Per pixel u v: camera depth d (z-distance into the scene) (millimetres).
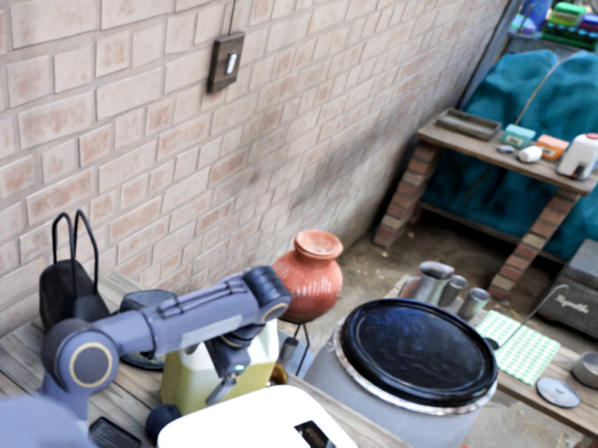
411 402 1383
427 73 2694
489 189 3288
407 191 3191
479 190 3314
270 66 1643
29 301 1446
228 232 2081
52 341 719
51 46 1053
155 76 1306
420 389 1367
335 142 2338
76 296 1124
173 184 1629
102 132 1284
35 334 1403
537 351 1814
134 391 1286
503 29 3170
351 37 1909
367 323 1543
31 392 1276
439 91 3005
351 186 2822
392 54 2251
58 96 1134
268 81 1685
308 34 1697
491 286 3163
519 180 3134
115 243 1585
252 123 1756
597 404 1672
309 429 928
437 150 3001
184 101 1441
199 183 1725
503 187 3185
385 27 2056
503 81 2958
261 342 1105
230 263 2258
